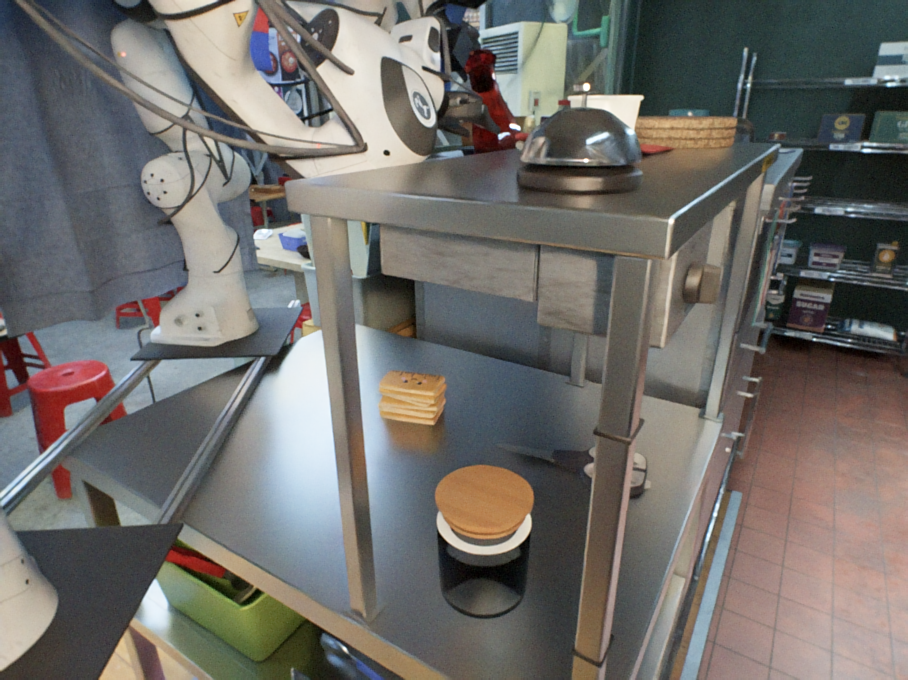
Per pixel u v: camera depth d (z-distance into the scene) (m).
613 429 0.358
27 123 0.990
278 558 0.672
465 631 0.578
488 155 0.641
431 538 0.701
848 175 3.506
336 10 0.578
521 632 0.576
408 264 0.451
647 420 0.960
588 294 0.375
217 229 1.151
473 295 1.225
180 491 0.762
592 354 1.119
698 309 0.982
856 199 3.524
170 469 0.837
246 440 0.908
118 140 1.140
